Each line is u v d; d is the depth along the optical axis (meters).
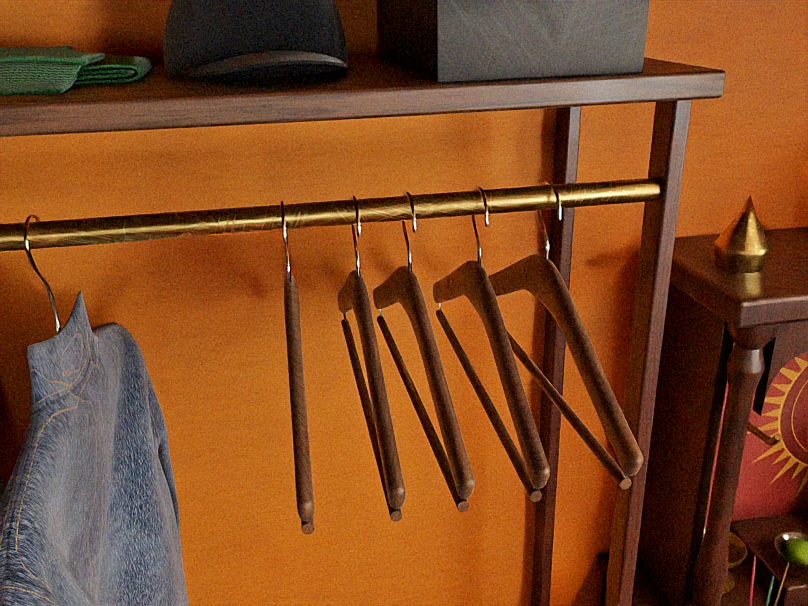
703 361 1.065
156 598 0.962
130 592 0.928
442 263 1.083
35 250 0.970
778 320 0.922
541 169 1.056
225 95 0.600
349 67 0.788
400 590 1.305
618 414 0.657
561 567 1.355
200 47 0.700
